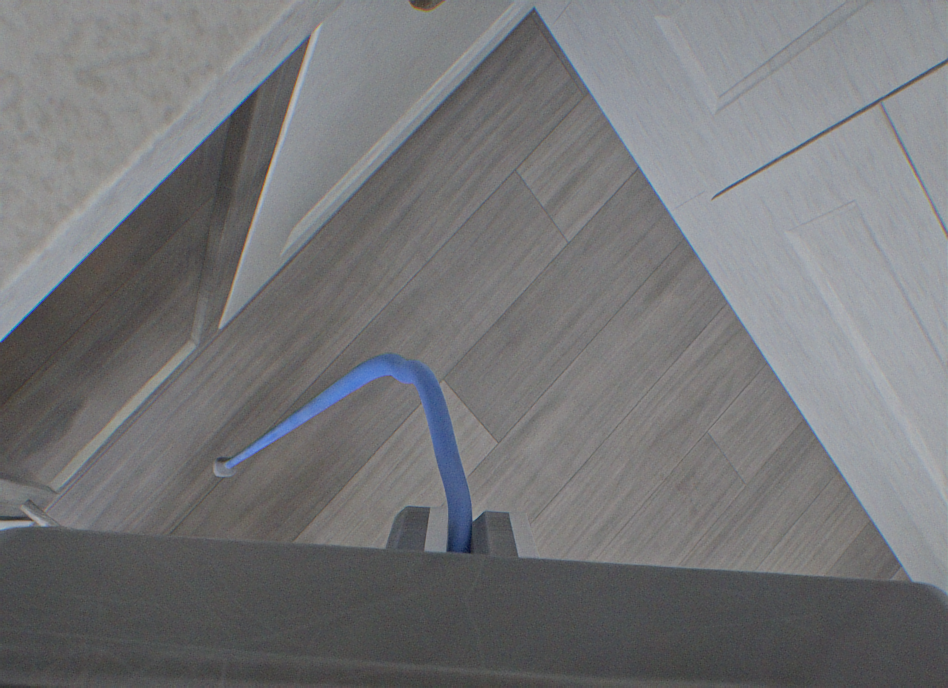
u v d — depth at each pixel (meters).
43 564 0.069
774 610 0.071
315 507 1.162
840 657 0.065
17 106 0.226
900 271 1.006
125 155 0.237
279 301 1.094
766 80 0.930
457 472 0.134
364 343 1.144
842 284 1.095
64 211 0.235
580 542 1.323
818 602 0.074
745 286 1.281
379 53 0.547
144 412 1.062
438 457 0.135
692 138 1.065
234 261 0.656
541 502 1.286
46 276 0.252
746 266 1.247
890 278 1.035
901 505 1.439
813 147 0.956
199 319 0.785
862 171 0.937
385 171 1.111
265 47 0.253
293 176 0.581
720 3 0.906
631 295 1.274
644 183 1.246
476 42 0.888
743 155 1.031
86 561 0.070
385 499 1.196
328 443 1.152
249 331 1.088
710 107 1.012
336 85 0.473
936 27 0.770
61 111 0.230
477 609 0.068
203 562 0.072
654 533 1.370
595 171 1.215
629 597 0.072
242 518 1.130
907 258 0.985
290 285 1.095
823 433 1.431
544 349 1.240
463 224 1.161
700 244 1.277
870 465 1.412
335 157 0.728
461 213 1.157
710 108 1.012
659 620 0.068
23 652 0.058
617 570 0.077
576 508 1.309
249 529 1.136
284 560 0.073
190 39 0.238
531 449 1.263
